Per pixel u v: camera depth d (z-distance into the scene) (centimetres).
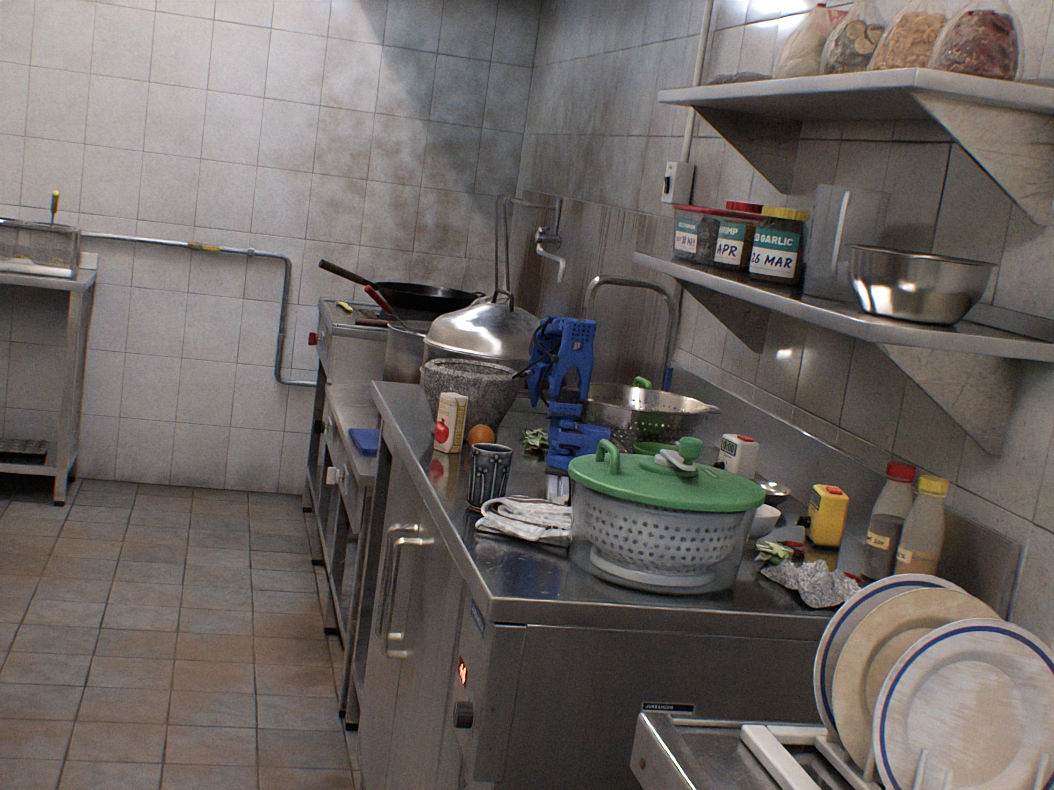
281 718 325.7
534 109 504.6
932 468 205.7
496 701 170.6
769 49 285.5
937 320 181.1
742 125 261.7
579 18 450.3
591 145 419.4
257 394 519.2
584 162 425.7
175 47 488.3
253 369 517.0
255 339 514.9
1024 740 118.1
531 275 473.5
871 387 227.1
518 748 172.5
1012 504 184.6
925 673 115.1
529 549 190.2
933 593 123.1
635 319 351.4
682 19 344.2
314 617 397.2
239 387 517.3
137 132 491.6
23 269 459.2
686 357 317.0
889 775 113.8
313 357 520.5
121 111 489.1
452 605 193.9
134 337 506.0
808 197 259.1
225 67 492.9
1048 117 178.9
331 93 502.0
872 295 182.4
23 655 342.2
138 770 290.2
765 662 176.9
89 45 482.5
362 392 422.4
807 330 253.7
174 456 517.9
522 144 523.0
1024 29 192.9
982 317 194.0
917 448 210.5
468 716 175.0
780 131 263.5
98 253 497.4
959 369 183.8
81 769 287.4
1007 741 117.9
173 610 387.5
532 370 246.6
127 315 503.9
